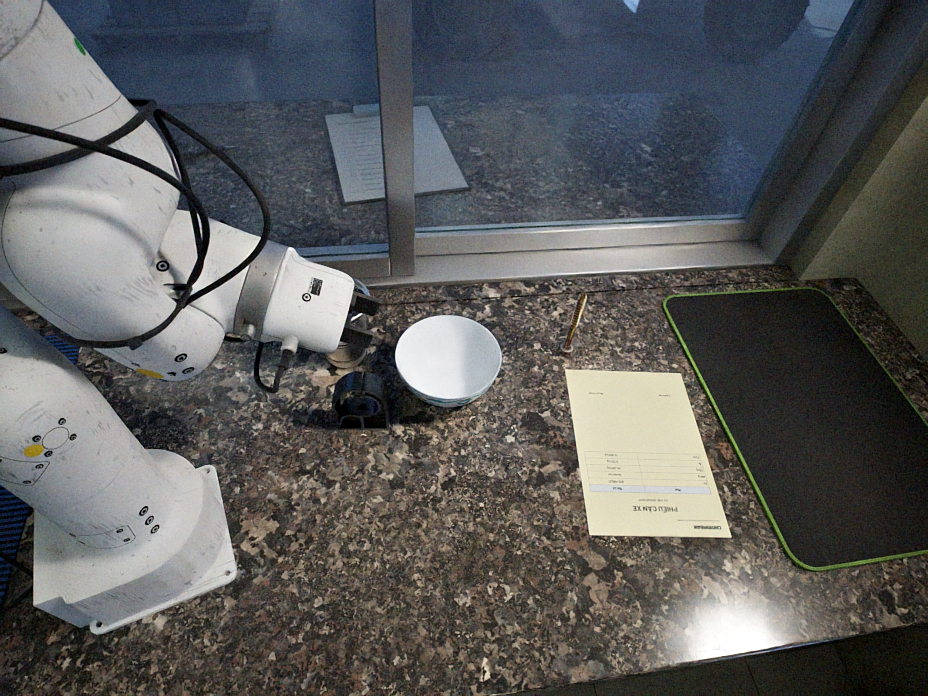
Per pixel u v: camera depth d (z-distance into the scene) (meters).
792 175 0.754
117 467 0.374
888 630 0.491
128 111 0.283
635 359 0.688
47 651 0.450
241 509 0.541
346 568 0.509
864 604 0.502
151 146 0.299
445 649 0.467
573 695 1.254
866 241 0.758
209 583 0.489
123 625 0.466
